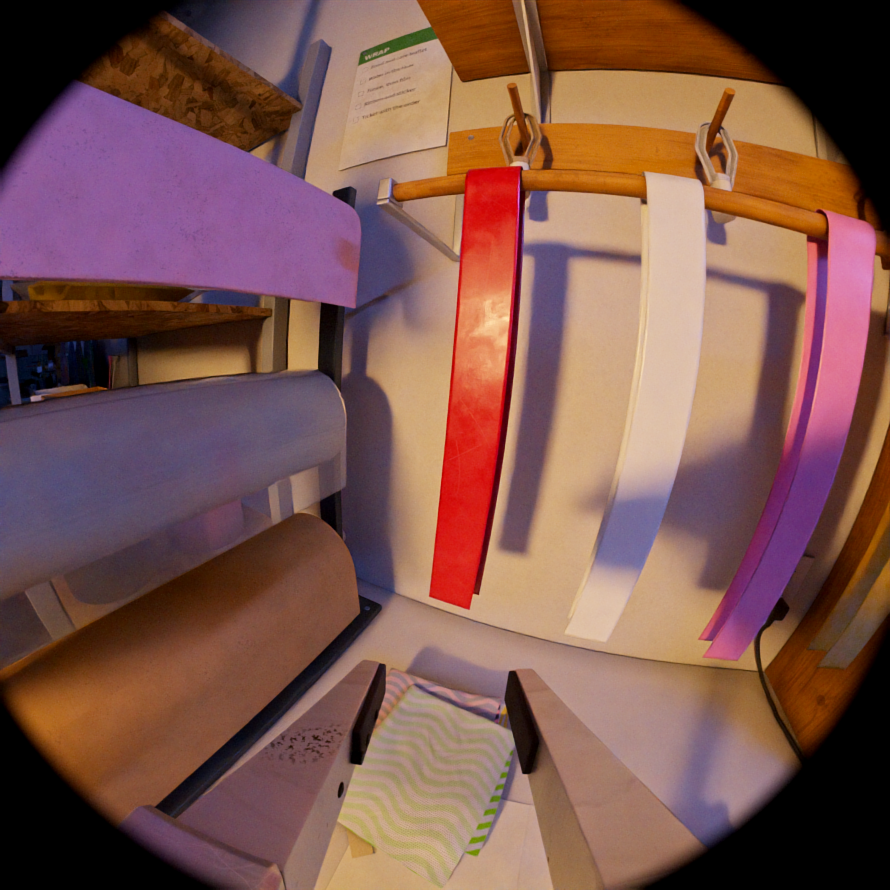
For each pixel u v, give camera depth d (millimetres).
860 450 180
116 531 141
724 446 270
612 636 367
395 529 480
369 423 459
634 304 288
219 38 442
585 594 205
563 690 318
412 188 199
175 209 129
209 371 620
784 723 176
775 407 233
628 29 146
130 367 818
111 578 289
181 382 209
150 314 310
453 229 351
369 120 348
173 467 175
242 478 237
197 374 648
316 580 336
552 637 407
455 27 190
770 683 235
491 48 216
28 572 88
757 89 140
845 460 192
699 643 309
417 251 376
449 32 198
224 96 284
